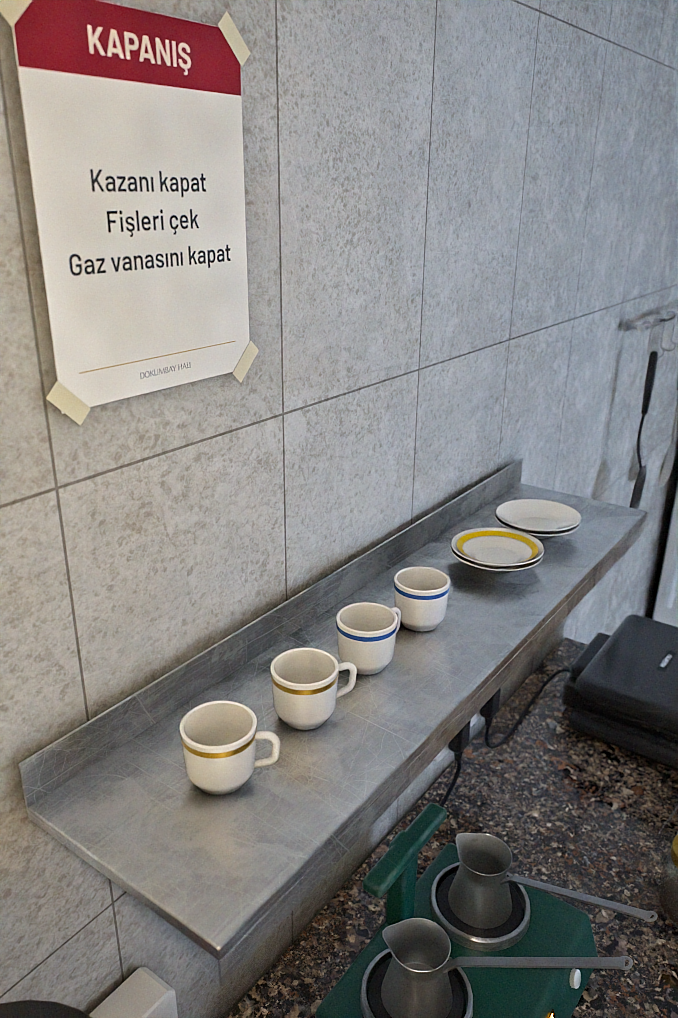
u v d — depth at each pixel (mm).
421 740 663
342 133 721
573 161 1156
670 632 1482
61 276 511
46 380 532
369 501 912
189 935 497
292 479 782
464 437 1075
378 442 897
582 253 1269
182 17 553
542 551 950
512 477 1210
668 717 1262
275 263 689
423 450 989
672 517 2205
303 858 545
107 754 641
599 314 1403
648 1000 935
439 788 1262
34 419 532
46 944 656
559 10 1009
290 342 730
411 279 873
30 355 518
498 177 981
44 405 536
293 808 589
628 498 1874
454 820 1199
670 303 1772
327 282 754
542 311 1192
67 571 584
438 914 942
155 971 788
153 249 566
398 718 690
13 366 510
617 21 1167
